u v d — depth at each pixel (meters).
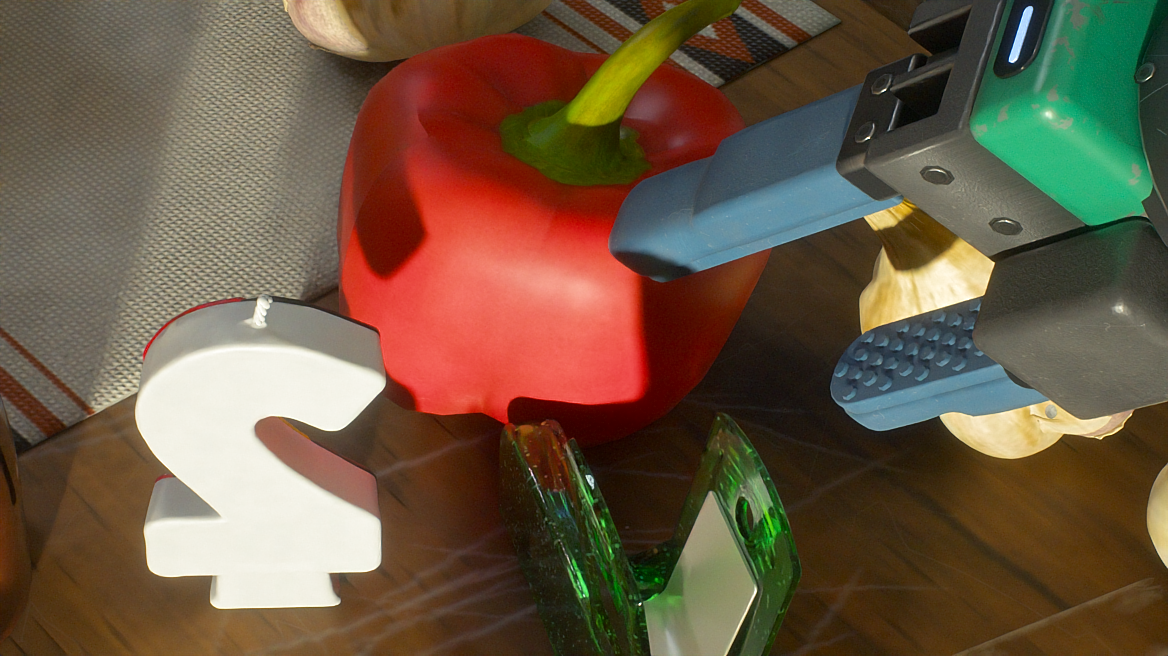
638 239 0.453
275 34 0.626
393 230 0.497
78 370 0.550
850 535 0.531
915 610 0.519
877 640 0.513
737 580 0.426
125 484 0.531
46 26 0.624
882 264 0.528
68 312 0.561
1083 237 0.397
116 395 0.546
